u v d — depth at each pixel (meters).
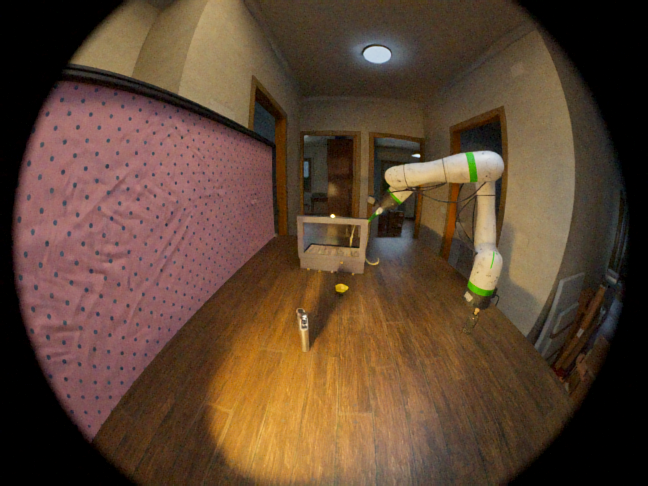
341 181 3.935
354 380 0.379
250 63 0.872
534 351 0.264
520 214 0.866
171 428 0.165
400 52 1.126
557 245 0.506
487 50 0.574
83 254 0.170
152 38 0.292
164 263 0.454
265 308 0.667
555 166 0.453
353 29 0.897
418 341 0.484
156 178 0.397
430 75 1.399
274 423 0.258
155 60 0.361
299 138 2.675
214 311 0.615
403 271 0.960
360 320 0.609
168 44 0.334
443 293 0.724
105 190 0.225
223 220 0.816
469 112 1.268
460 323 0.522
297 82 1.951
